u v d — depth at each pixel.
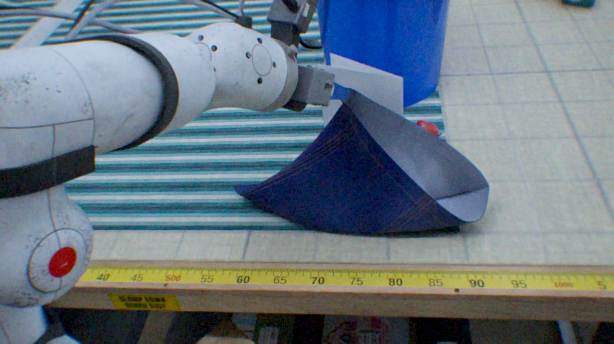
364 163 0.707
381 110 0.715
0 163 0.291
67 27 1.373
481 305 0.653
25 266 0.316
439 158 0.725
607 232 0.687
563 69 0.980
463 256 0.683
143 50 0.367
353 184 0.720
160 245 0.756
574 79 0.952
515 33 1.098
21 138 0.293
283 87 0.522
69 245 0.336
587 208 0.721
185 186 0.846
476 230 0.713
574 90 0.927
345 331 1.239
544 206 0.732
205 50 0.463
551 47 1.042
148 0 1.450
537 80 0.962
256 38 0.486
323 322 1.385
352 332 1.186
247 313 1.293
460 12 1.196
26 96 0.294
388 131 0.735
